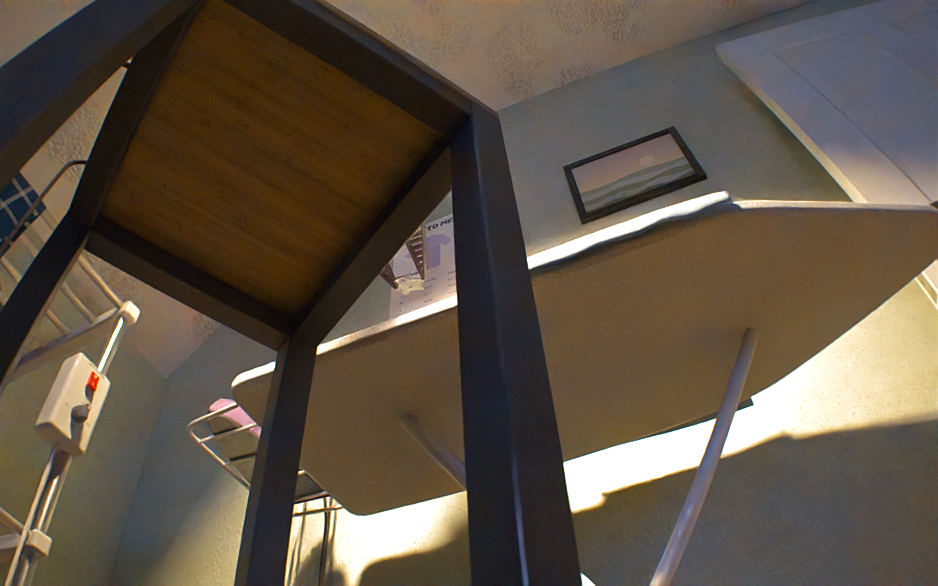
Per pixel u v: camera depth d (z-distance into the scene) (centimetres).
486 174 56.1
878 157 116.4
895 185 109.0
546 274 82.0
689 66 200.2
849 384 100.0
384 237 73.4
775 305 86.5
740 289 84.3
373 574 113.2
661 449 108.7
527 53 216.7
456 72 220.3
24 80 27.0
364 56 60.3
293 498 65.8
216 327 200.3
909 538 76.2
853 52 148.3
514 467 32.7
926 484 80.5
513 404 36.3
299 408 74.9
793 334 90.3
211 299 77.7
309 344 82.9
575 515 106.5
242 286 81.4
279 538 61.3
